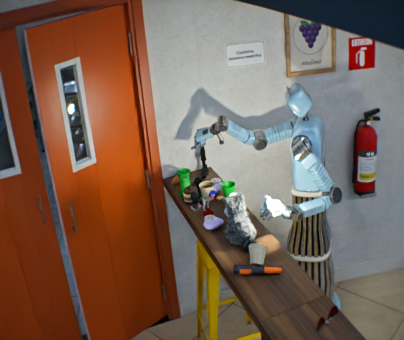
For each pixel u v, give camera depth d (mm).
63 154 2865
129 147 3177
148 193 3369
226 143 3359
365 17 1043
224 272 2407
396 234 3787
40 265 3259
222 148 3370
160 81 3096
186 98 3193
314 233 3032
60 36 2679
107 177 3114
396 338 3253
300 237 3087
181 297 3694
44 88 2688
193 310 3775
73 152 2901
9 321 3312
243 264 2427
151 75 3063
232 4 3026
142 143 3240
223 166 3418
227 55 3138
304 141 2726
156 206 3370
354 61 3233
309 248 3053
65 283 3368
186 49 3085
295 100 2757
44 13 2705
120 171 3172
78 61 2786
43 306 3367
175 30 3021
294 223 3073
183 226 3497
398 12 937
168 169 3313
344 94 3315
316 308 2091
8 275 3200
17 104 2871
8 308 3277
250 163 3431
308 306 2109
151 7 2922
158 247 3513
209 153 3373
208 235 2683
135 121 3162
